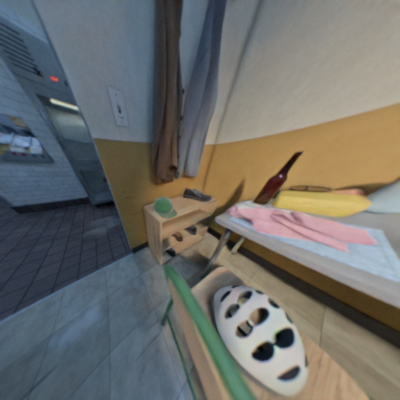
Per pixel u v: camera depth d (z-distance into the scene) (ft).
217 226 4.325
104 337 2.220
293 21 2.168
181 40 1.936
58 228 5.329
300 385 0.945
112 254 3.874
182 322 0.763
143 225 3.442
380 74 1.808
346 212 1.648
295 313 2.587
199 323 0.441
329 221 1.513
